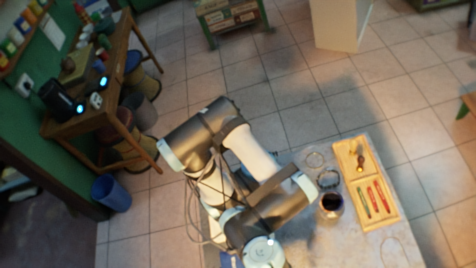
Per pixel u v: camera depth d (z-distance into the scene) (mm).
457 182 1503
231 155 2093
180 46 3041
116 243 1972
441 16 2238
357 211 814
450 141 1646
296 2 2904
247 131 593
